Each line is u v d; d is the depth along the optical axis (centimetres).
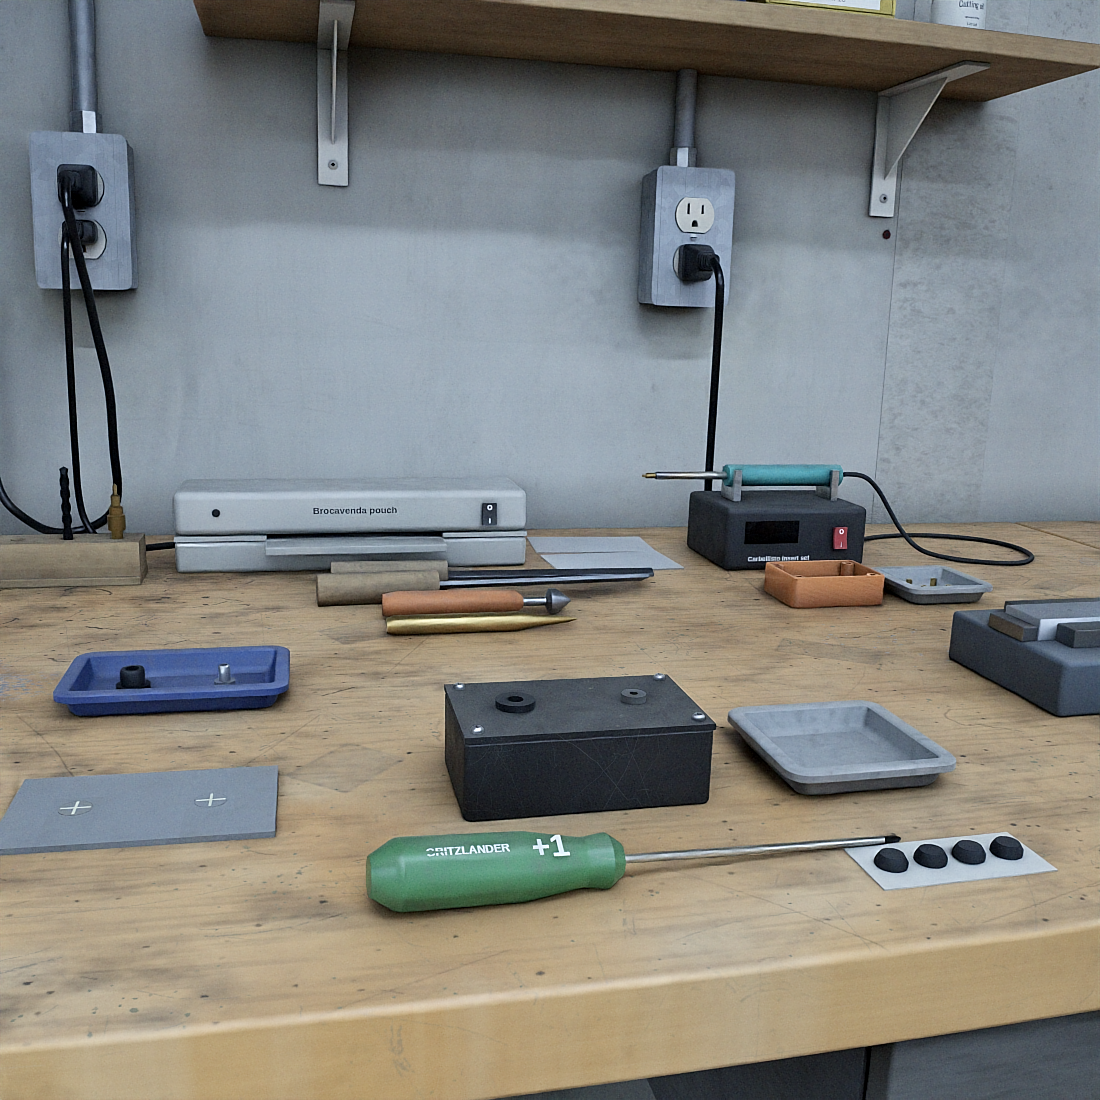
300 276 89.0
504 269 92.6
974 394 105.3
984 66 83.9
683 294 91.7
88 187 77.5
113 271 81.3
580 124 91.4
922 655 63.3
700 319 97.5
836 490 87.2
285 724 49.9
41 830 38.4
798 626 68.7
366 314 90.8
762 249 97.4
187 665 55.5
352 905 34.7
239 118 85.3
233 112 85.1
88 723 49.2
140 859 37.1
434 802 42.4
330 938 32.8
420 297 91.5
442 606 67.5
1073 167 102.5
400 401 93.1
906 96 93.8
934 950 33.5
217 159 85.6
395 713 51.7
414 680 56.5
